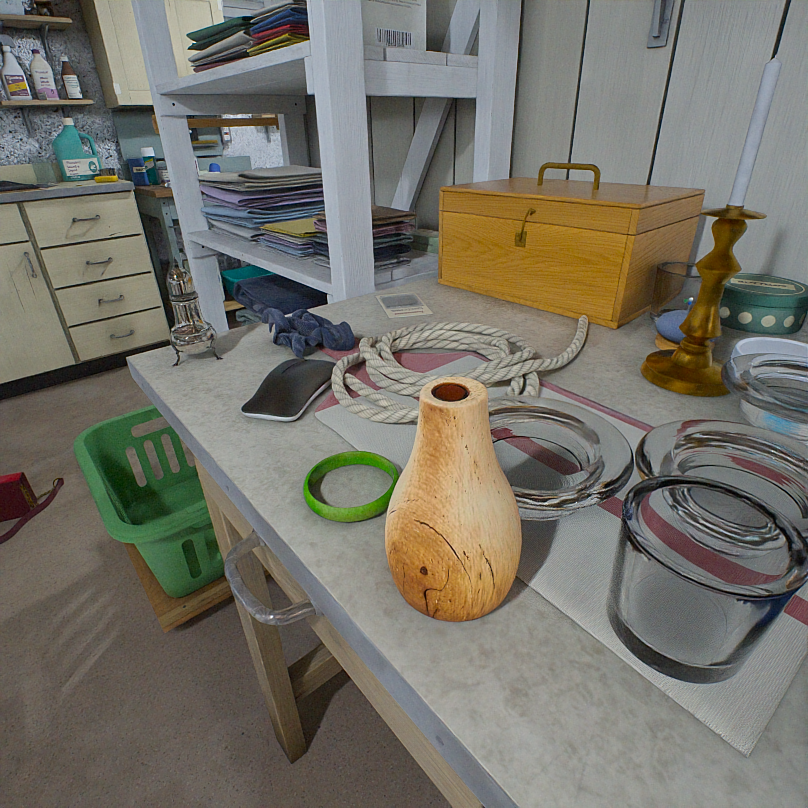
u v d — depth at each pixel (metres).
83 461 1.233
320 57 0.644
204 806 0.890
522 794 0.187
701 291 0.450
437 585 0.235
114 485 1.429
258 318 1.316
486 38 0.810
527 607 0.262
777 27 0.591
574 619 0.252
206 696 1.071
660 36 0.686
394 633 0.250
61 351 2.349
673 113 0.711
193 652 1.165
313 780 0.925
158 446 1.505
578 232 0.604
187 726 1.016
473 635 0.248
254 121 1.394
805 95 0.593
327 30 0.624
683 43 0.672
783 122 0.619
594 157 0.823
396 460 0.376
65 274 2.245
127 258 2.388
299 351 0.553
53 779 0.928
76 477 1.779
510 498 0.241
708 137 0.688
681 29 0.668
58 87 2.403
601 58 0.761
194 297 0.525
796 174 0.627
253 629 0.741
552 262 0.645
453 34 0.929
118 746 0.982
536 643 0.243
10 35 2.219
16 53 2.254
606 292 0.605
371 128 1.226
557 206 0.612
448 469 0.220
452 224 0.746
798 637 0.238
